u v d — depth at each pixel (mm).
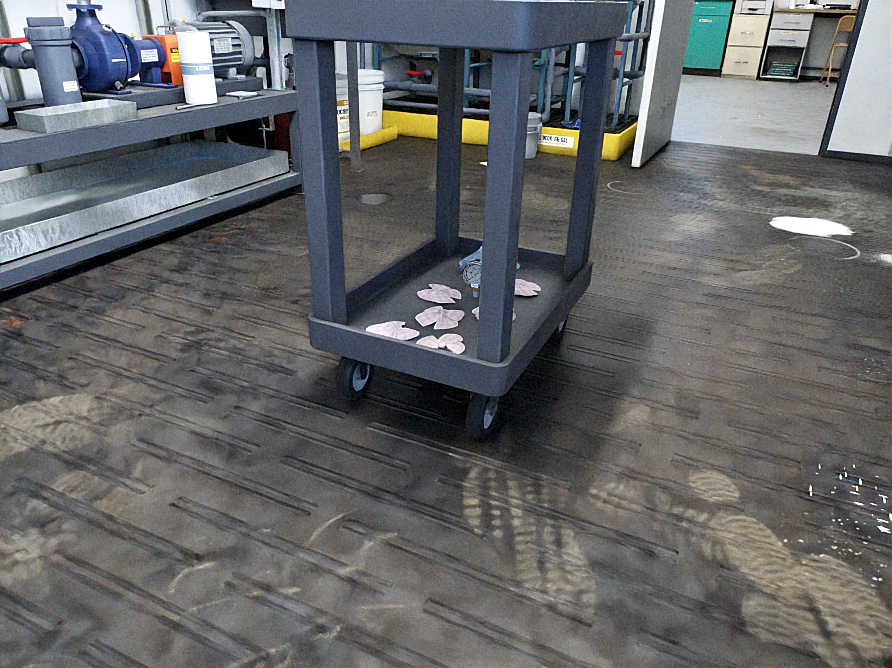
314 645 968
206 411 1496
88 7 2250
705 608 1045
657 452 1402
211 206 2612
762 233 2757
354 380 1518
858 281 2303
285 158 3035
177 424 1449
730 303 2107
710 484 1314
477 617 1019
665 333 1906
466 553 1135
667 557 1139
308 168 1277
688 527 1205
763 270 2375
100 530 1162
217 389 1580
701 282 2259
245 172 2821
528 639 986
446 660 952
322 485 1282
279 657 949
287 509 1220
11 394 1539
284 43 3828
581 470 1343
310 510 1220
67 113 2012
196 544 1138
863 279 2321
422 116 4338
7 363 1663
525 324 1523
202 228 2635
